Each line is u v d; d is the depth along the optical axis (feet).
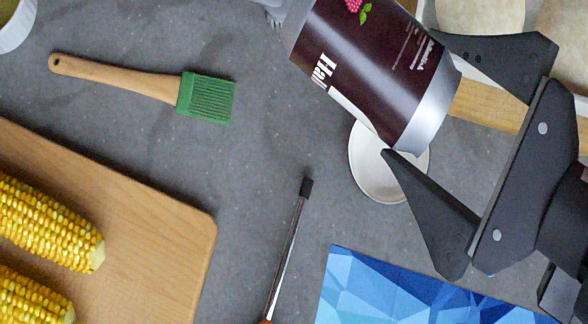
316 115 2.614
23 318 2.283
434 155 2.583
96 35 2.678
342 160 2.584
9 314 2.292
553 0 2.497
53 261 2.382
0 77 2.655
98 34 2.678
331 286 2.505
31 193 2.388
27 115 2.628
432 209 1.605
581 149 2.521
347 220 2.547
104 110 2.627
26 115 2.628
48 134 2.614
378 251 2.527
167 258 2.459
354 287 2.504
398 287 2.502
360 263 2.518
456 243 1.574
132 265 2.456
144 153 2.597
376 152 2.561
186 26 2.678
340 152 2.589
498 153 2.582
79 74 2.624
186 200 2.566
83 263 2.342
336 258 2.522
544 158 1.474
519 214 1.498
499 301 2.488
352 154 2.527
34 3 2.668
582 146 2.522
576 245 1.427
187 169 2.585
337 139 2.598
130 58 2.660
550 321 2.473
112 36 2.676
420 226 1.619
